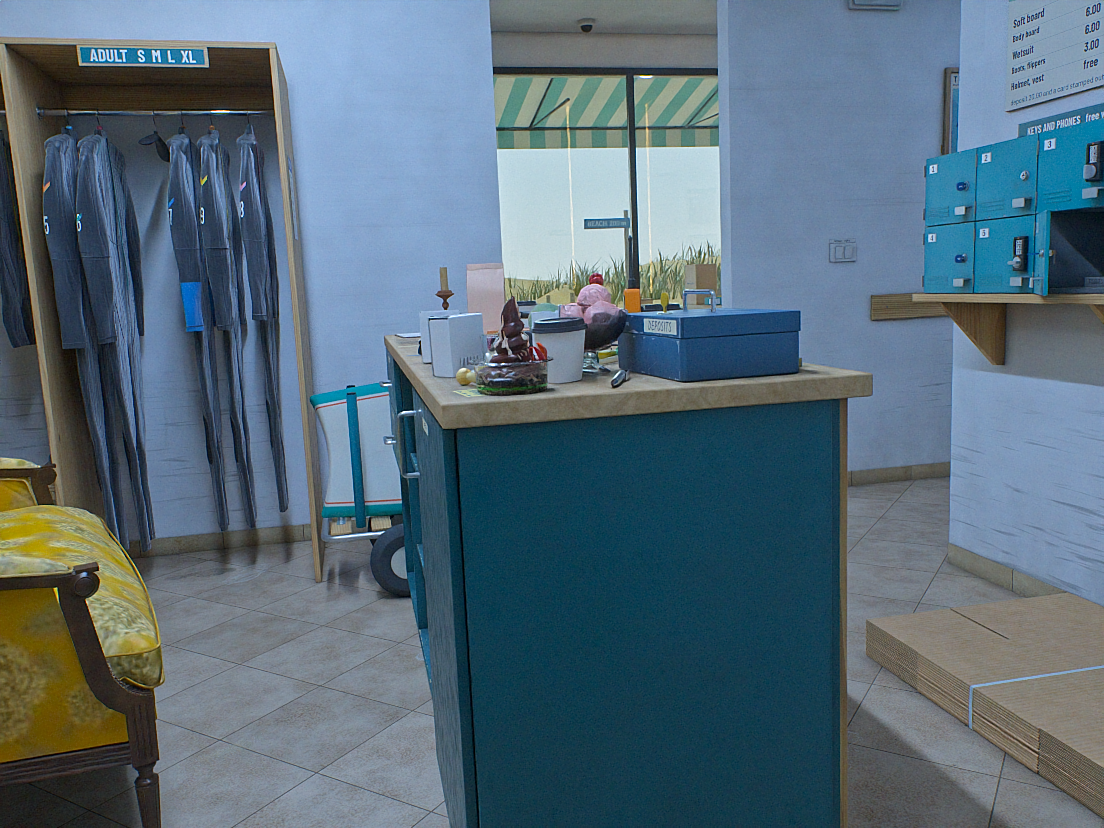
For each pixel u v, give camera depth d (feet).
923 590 9.932
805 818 4.548
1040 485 9.288
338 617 9.890
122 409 10.651
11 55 9.818
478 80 12.708
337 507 10.816
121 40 9.861
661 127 28.723
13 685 5.111
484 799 4.152
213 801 6.405
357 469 10.457
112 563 6.770
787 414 4.235
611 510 4.104
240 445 11.149
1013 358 9.526
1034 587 9.451
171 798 6.471
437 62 12.555
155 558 12.473
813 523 4.341
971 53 9.817
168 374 12.315
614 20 20.977
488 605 4.034
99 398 10.885
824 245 14.197
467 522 3.963
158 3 11.705
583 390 4.085
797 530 4.327
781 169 13.874
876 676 7.892
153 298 12.149
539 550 4.053
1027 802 5.978
